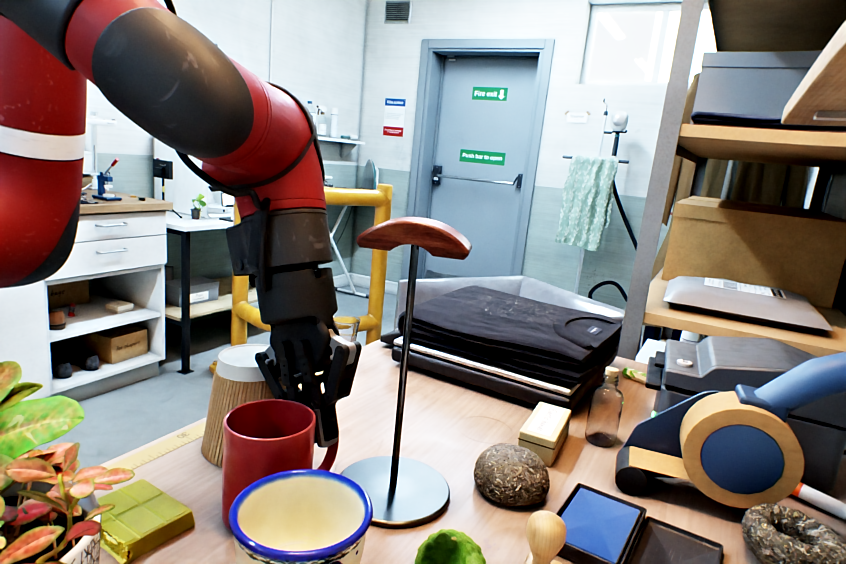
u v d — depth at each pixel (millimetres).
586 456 710
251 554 398
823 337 1072
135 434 2370
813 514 635
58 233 728
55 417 333
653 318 1130
